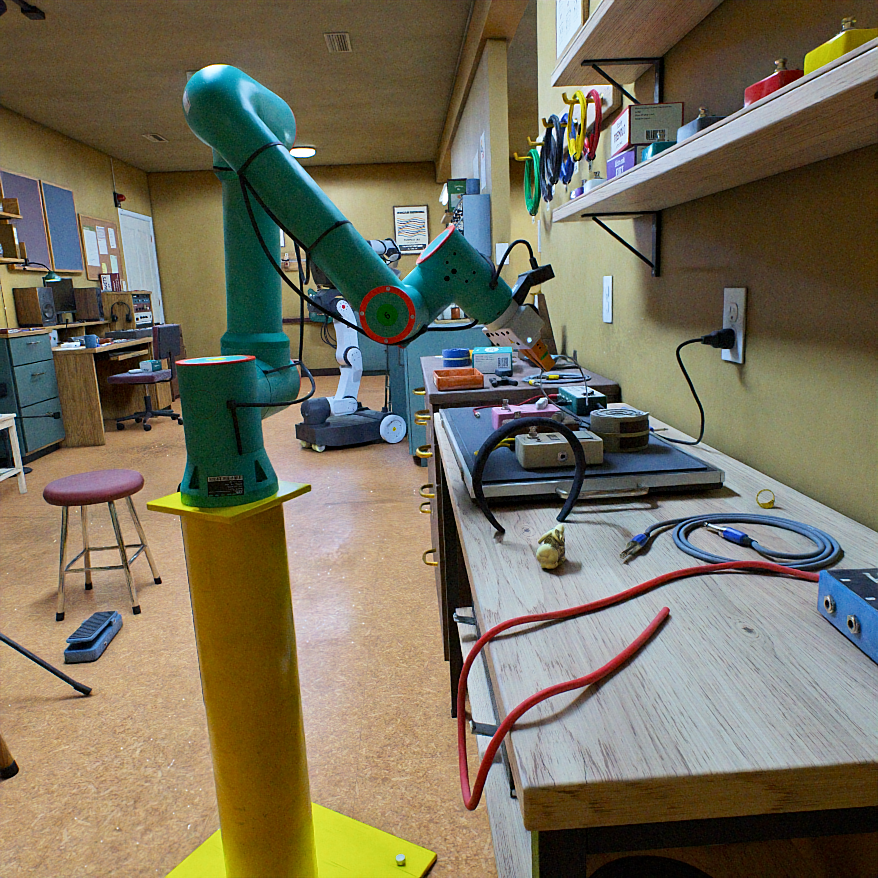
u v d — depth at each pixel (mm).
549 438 994
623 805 417
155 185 8690
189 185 8709
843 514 855
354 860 1334
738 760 426
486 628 607
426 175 8817
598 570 714
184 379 1028
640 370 1574
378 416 5012
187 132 6683
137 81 5065
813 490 917
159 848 1402
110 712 1876
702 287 1224
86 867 1363
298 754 1179
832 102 558
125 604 2542
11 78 4870
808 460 925
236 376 1032
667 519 855
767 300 1007
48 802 1547
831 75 544
